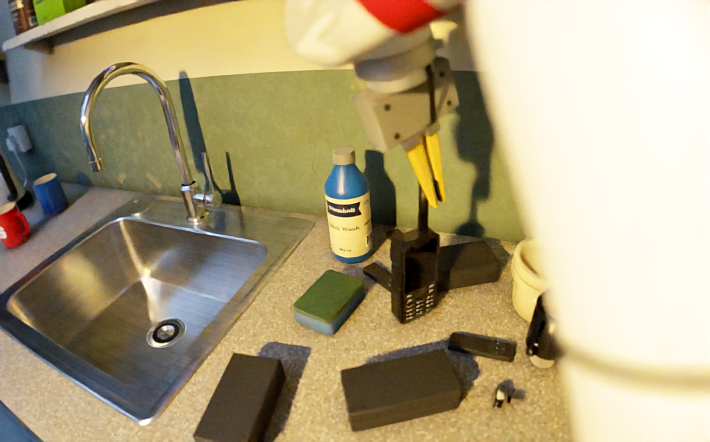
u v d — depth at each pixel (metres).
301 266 0.674
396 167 0.692
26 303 0.687
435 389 0.401
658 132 0.058
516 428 0.383
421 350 0.496
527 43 0.076
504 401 0.399
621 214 0.069
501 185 0.632
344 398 0.446
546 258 0.098
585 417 0.097
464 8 0.513
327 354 0.507
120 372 0.702
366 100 0.348
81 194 1.055
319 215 0.814
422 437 0.392
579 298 0.086
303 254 0.703
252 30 0.655
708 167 0.052
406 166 0.683
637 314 0.070
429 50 0.318
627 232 0.068
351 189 0.597
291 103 0.704
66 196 1.058
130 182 1.011
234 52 0.691
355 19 0.226
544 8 0.069
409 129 0.373
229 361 0.460
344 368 0.485
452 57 0.558
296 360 0.502
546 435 0.368
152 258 0.917
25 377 0.482
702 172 0.053
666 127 0.056
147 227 0.869
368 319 0.554
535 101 0.080
